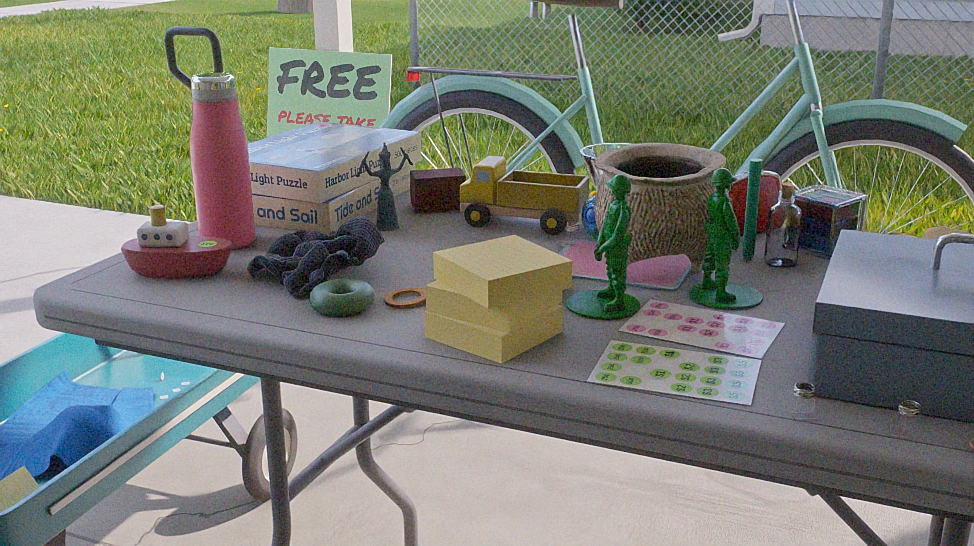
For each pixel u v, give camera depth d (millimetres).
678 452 903
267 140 1523
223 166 1279
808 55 2525
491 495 2130
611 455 2281
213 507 2091
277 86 3408
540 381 960
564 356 1013
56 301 1163
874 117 2500
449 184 1474
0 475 1736
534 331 1030
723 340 1044
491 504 2098
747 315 1111
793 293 1172
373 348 1032
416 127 2982
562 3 2698
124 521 2045
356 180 1434
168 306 1141
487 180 1395
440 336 1043
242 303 1149
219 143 1270
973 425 877
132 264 1224
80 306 1149
